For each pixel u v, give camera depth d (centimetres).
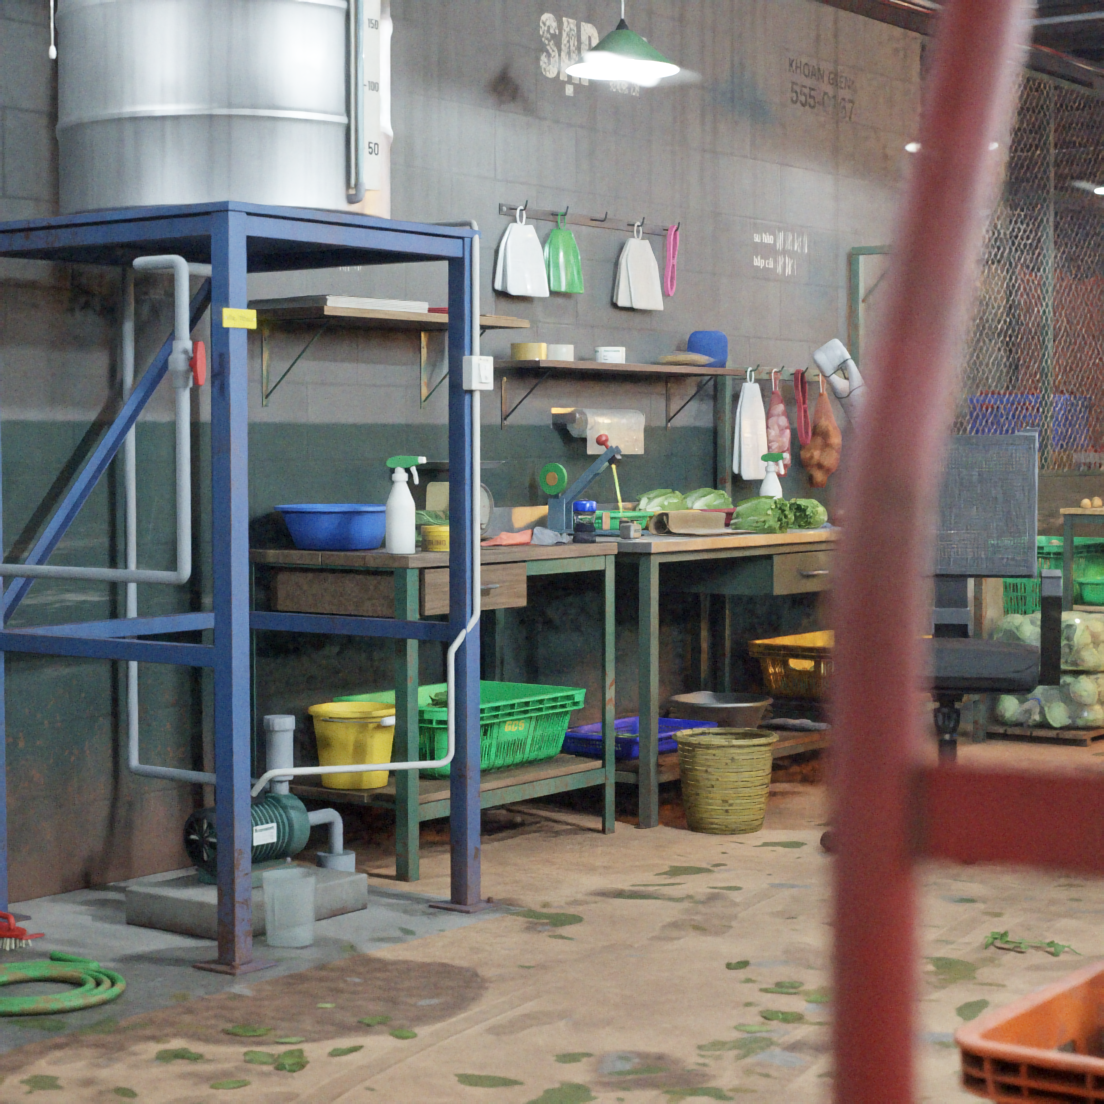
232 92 462.8
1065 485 981.0
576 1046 394.1
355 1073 377.2
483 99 648.4
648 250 708.6
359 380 608.8
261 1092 366.0
